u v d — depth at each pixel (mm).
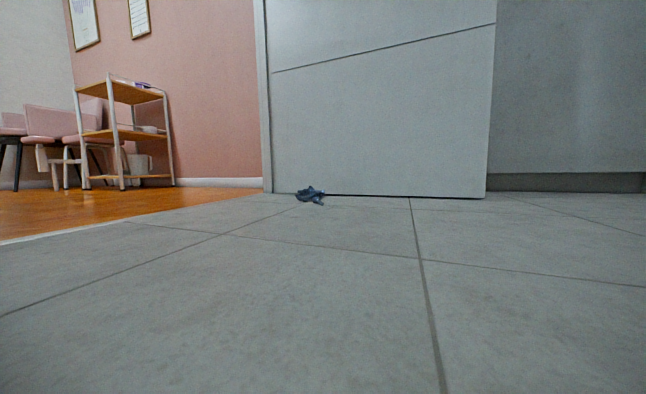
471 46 658
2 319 168
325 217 496
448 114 700
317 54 841
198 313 170
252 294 194
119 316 168
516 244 302
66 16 1969
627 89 726
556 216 457
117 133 1303
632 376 112
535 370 117
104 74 1849
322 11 815
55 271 249
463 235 346
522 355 126
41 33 1859
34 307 182
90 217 555
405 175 770
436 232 365
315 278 220
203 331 151
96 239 368
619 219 422
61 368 124
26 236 388
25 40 1781
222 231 400
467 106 678
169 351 135
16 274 244
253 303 181
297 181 938
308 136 894
